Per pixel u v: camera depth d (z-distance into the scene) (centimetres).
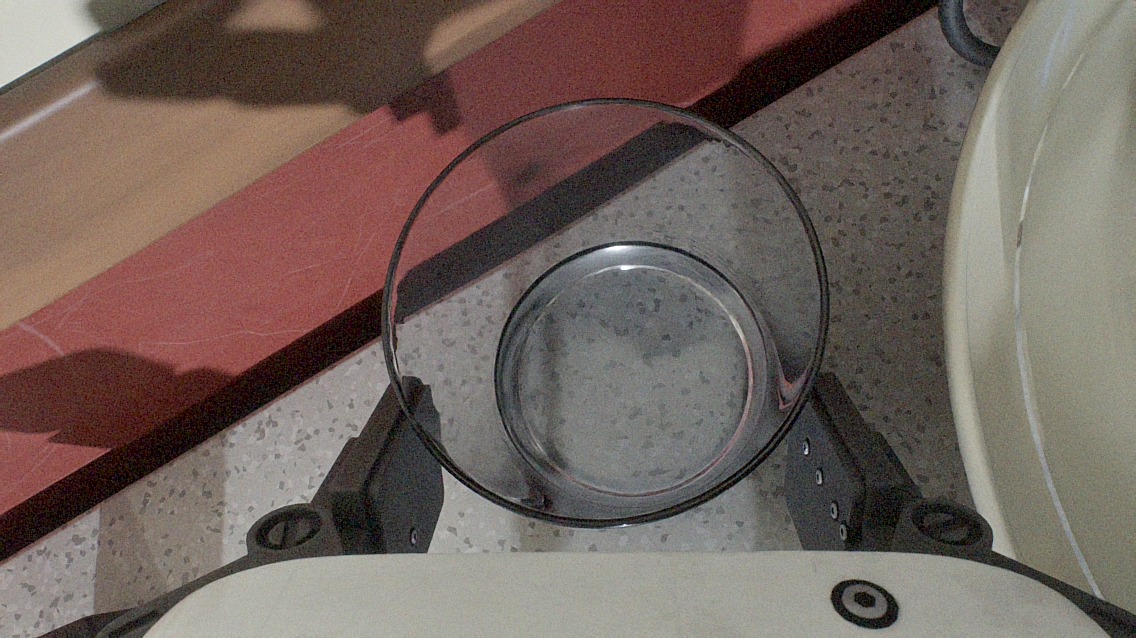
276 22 12.8
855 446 11.6
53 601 23.3
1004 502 12.6
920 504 10.6
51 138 12.5
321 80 14.5
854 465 11.4
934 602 7.0
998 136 14.4
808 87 24.2
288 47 13.4
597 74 20.6
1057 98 14.8
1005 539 12.2
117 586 23.1
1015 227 14.3
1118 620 9.0
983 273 13.9
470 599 7.2
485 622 6.9
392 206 21.0
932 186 22.7
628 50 20.4
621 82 21.6
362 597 7.3
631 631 6.7
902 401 21.2
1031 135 14.7
